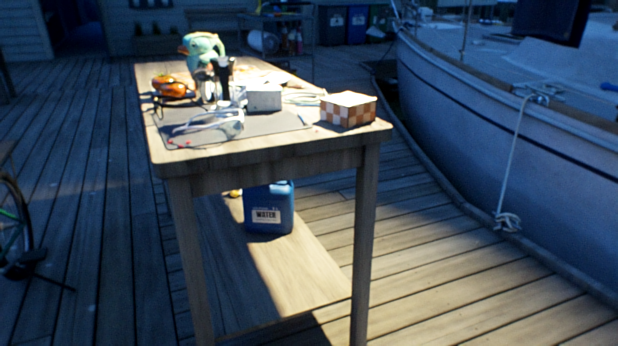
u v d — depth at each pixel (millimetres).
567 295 1728
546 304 1680
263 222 1708
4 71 4852
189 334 1549
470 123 3090
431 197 2535
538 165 2412
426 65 3942
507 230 2077
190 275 1043
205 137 1007
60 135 3685
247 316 1303
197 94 1293
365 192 1165
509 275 1847
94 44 9736
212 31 8552
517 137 2551
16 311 1674
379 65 7038
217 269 1523
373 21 9217
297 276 1481
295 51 4174
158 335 1547
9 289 1797
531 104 2418
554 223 2384
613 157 1946
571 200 2220
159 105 1115
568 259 2372
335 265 1537
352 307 1387
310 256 1590
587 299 1705
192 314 1094
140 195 2597
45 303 1713
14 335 1558
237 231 1759
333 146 1028
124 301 1719
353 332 1419
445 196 2545
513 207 2744
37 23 7336
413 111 4566
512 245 2060
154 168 879
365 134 1053
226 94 1083
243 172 1001
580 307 1663
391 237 2134
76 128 3877
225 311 1324
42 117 4209
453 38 4575
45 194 2625
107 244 2104
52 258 1998
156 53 8010
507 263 1947
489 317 1616
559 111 2222
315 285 1435
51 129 3843
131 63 7233
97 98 4923
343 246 2072
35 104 4684
